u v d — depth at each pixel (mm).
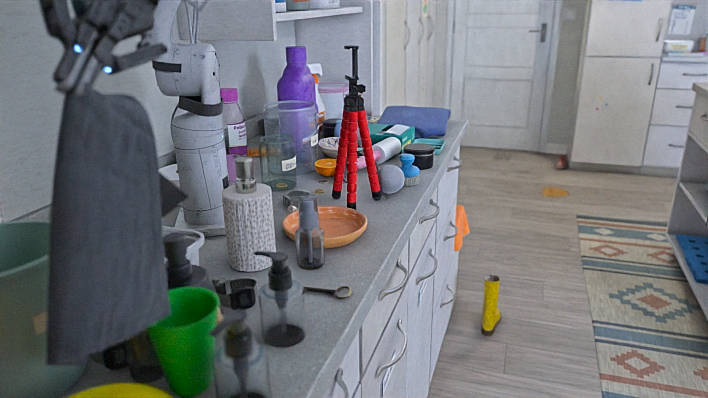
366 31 1914
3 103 923
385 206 1157
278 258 675
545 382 1979
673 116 3937
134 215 511
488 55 4703
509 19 4540
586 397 1903
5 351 560
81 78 462
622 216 3424
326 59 1995
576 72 4518
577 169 4328
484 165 4476
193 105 956
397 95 3619
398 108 1875
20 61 945
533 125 4774
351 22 1920
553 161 4554
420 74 4282
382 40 3082
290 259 931
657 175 4159
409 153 1386
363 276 871
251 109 1745
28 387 587
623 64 3921
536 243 3074
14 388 579
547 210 3536
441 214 1669
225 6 1288
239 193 863
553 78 4576
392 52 3382
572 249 2996
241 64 1658
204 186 1004
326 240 944
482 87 4811
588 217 3405
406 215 1108
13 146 949
